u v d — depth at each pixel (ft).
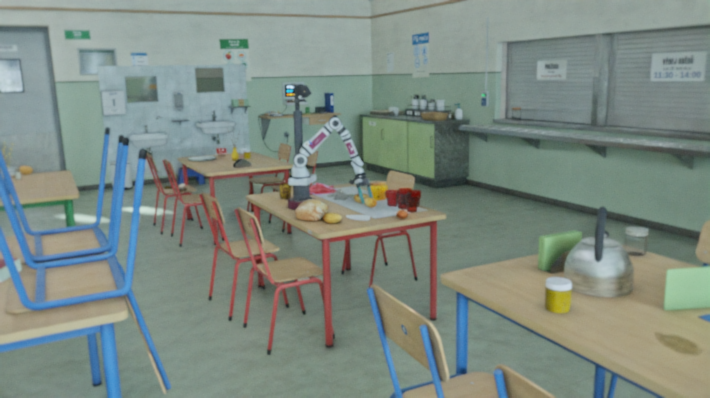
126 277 6.030
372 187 12.322
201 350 10.476
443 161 24.417
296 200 11.778
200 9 26.974
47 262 7.001
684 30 16.767
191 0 26.732
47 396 9.077
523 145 22.107
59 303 5.776
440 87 26.267
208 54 27.462
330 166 31.215
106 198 24.127
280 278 10.336
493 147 23.600
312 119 28.919
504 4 22.169
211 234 18.210
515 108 22.234
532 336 10.726
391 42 29.440
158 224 19.617
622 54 18.607
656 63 17.625
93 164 25.977
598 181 19.273
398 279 13.848
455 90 25.345
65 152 25.389
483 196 22.833
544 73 21.538
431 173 24.546
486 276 6.480
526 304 5.680
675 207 16.999
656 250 15.604
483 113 23.905
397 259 15.339
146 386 9.296
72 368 9.938
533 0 20.879
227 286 13.648
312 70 29.945
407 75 28.499
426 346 4.719
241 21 27.910
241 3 27.774
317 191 13.305
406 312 5.021
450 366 9.700
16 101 25.264
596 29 18.693
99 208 8.779
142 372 9.743
